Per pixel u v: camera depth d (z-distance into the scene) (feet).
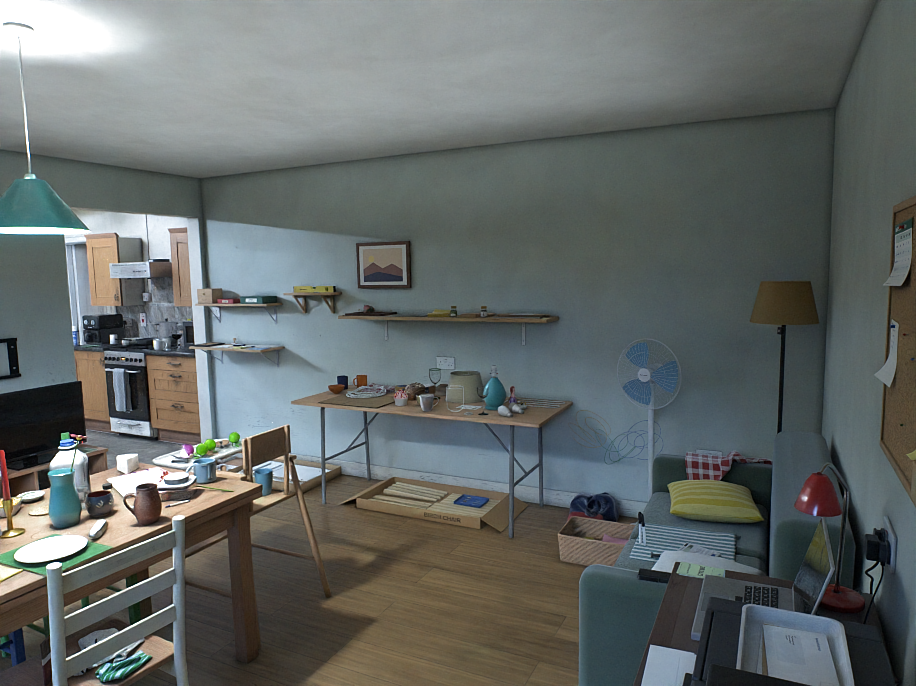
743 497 9.762
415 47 7.882
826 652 3.779
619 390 13.500
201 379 18.742
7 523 7.064
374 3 6.554
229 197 17.696
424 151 14.773
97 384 21.552
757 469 10.572
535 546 12.309
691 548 8.666
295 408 17.485
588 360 13.724
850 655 3.795
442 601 10.315
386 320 15.850
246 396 18.243
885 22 6.034
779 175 11.736
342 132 12.590
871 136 6.781
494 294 14.515
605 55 8.303
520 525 13.341
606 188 13.151
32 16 6.621
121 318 22.620
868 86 7.107
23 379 13.943
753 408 12.379
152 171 16.682
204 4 6.469
